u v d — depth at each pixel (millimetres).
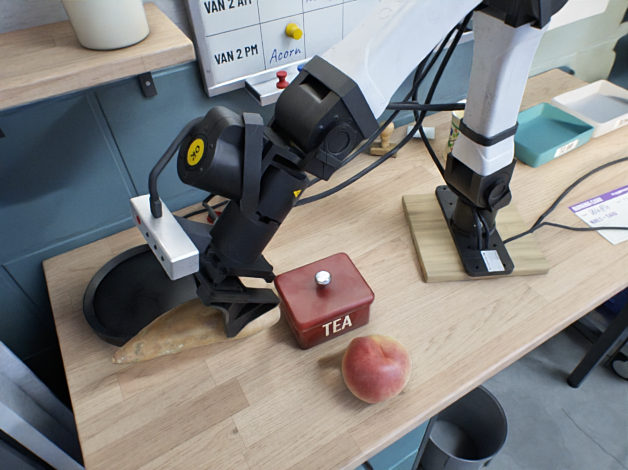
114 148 679
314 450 509
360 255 713
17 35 512
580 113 921
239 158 378
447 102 1010
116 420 540
